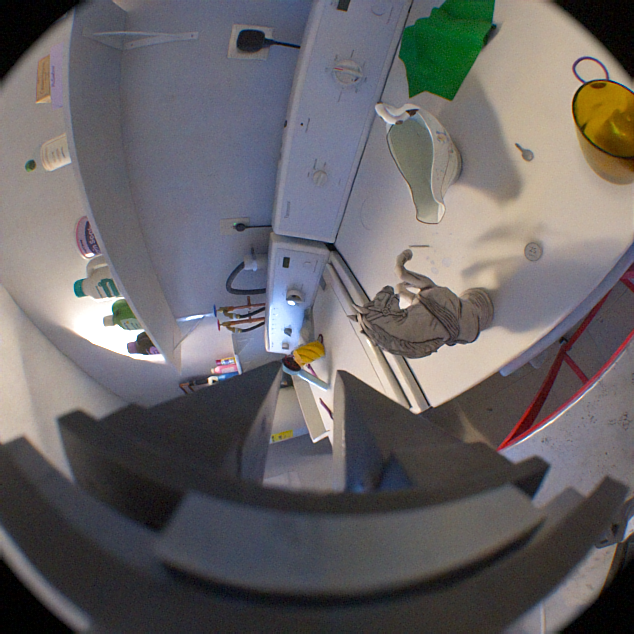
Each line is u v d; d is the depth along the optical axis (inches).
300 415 65.04
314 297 32.72
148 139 14.48
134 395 56.09
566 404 5.66
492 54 3.24
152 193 19.84
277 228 23.36
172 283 32.08
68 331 27.02
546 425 6.15
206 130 16.90
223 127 17.41
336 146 16.18
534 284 6.87
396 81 9.93
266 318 37.81
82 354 33.24
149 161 16.58
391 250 16.30
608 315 13.76
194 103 13.69
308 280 29.92
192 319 40.63
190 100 13.20
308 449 76.27
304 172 18.26
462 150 8.36
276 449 73.76
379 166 15.15
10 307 13.43
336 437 3.18
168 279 31.12
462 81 5.87
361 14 5.56
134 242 20.72
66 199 13.07
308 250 26.10
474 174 8.31
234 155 20.77
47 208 11.72
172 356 33.44
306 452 75.34
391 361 18.32
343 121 14.21
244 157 21.45
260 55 11.37
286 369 29.60
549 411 24.02
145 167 16.87
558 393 22.70
